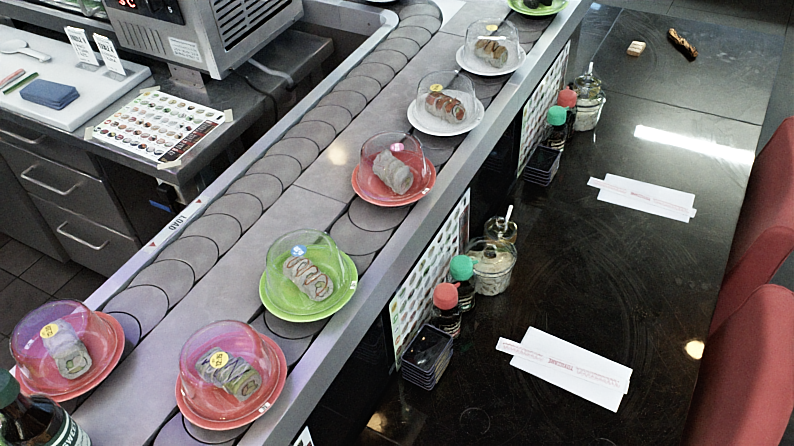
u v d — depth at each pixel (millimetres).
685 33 2031
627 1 3670
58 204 2042
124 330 948
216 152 1437
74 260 2327
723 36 2003
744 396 1082
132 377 885
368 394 1155
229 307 960
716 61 1908
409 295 1151
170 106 1526
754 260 1366
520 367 1224
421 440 1135
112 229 1942
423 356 1172
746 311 1239
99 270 2258
